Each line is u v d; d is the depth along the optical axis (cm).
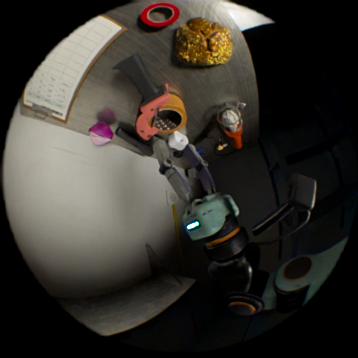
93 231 22.0
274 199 64.6
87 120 21.2
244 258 5.8
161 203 49.8
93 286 12.1
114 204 31.1
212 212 8.0
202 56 10.7
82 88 11.8
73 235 16.2
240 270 5.4
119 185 34.8
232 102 24.8
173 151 49.8
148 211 42.2
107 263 20.7
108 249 23.4
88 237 19.9
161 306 13.3
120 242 27.8
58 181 16.7
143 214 39.7
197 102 24.9
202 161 14.0
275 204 63.3
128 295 15.9
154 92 16.8
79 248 16.0
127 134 29.7
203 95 22.7
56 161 16.6
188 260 51.2
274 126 57.8
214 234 7.7
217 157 63.1
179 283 23.5
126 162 39.9
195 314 31.8
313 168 42.8
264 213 67.7
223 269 6.5
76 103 14.4
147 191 45.0
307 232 26.6
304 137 49.1
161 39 8.0
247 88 19.2
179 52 10.5
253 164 80.2
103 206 27.6
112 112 22.4
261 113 52.5
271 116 50.8
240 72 15.0
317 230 28.8
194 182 85.2
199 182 93.4
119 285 18.9
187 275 45.5
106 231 25.5
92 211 24.0
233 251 6.4
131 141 32.1
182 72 16.1
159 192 50.9
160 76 16.4
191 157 14.8
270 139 44.8
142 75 12.6
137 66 10.5
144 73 12.3
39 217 8.3
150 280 26.6
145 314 9.2
